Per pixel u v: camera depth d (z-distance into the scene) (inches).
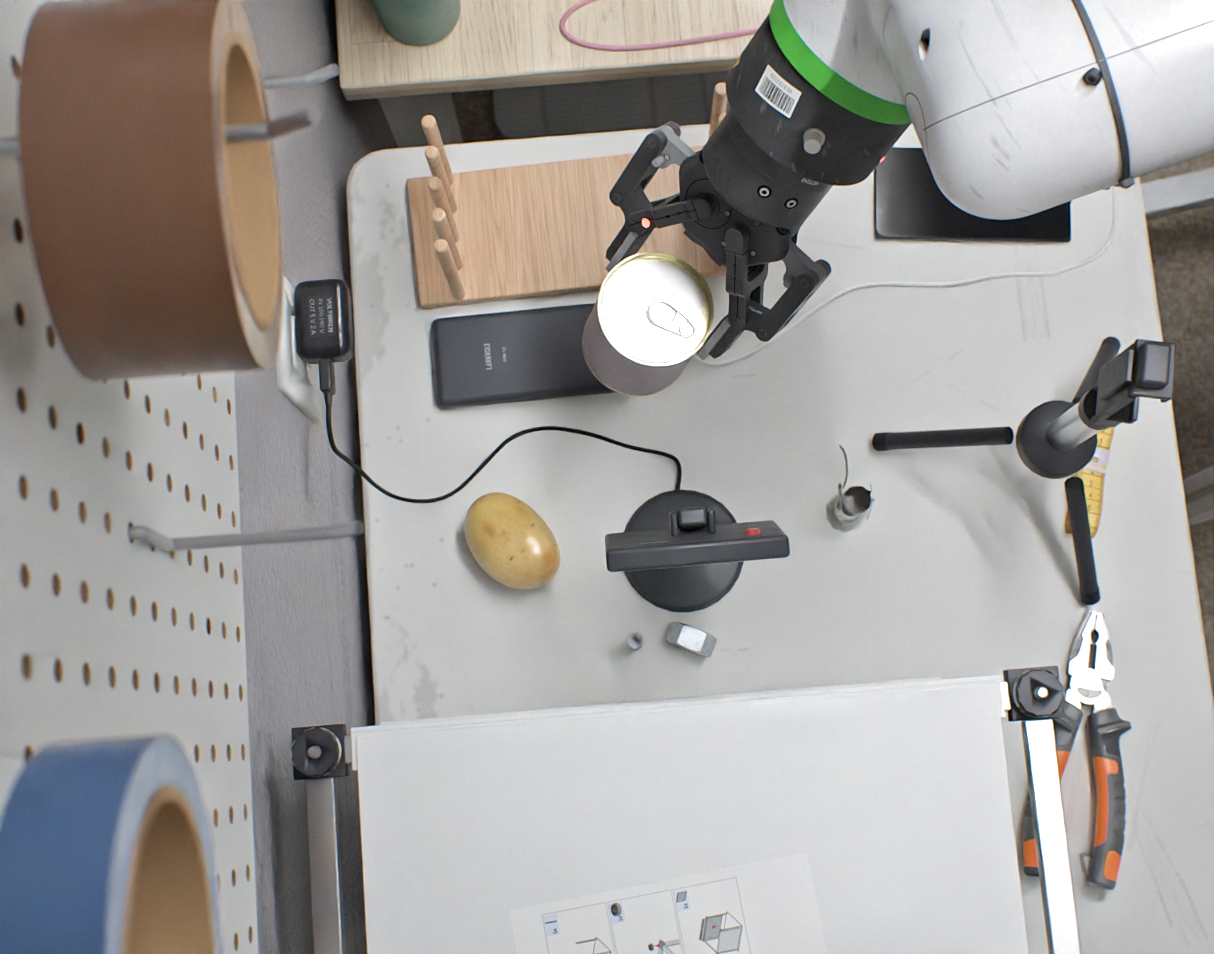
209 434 26.96
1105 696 44.98
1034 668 32.09
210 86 15.83
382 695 45.73
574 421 47.02
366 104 57.74
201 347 16.86
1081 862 44.12
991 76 28.18
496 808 31.49
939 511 46.53
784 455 46.83
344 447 46.73
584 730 31.73
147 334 16.58
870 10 31.92
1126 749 45.38
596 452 46.87
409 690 45.75
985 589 46.15
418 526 46.53
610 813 31.46
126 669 21.42
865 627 45.98
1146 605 46.05
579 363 46.67
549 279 47.26
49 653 18.58
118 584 21.36
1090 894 44.72
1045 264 47.75
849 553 46.34
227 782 26.29
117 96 15.77
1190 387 76.85
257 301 18.67
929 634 45.94
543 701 45.68
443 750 31.68
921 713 31.76
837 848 31.33
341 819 41.48
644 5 49.17
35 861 11.96
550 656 45.89
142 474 22.88
